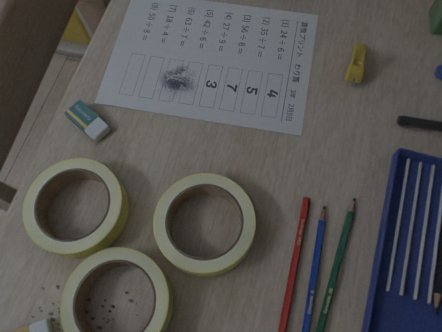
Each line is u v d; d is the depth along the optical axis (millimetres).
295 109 492
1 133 596
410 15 538
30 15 605
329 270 424
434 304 402
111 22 550
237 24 541
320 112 490
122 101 504
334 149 473
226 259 402
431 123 468
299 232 432
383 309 405
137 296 420
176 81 511
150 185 464
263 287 420
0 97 578
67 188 466
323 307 405
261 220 445
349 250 430
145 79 514
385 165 463
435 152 467
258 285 421
